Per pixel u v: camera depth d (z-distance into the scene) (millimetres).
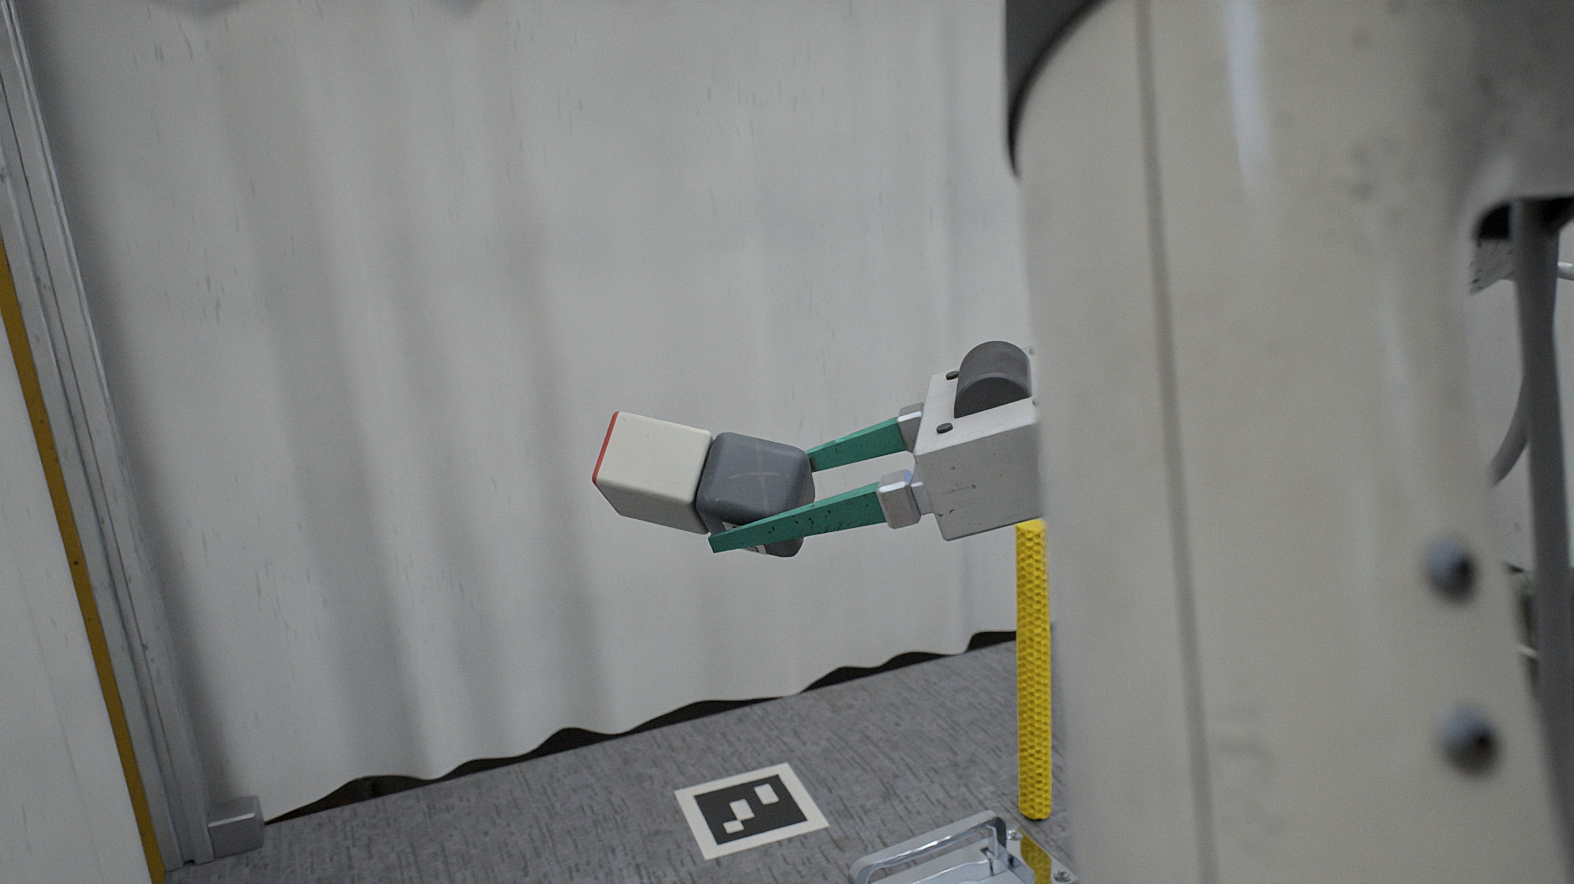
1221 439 111
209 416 726
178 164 690
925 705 887
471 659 832
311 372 751
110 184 672
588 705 878
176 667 736
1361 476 103
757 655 909
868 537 926
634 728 1042
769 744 846
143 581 693
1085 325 131
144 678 713
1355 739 99
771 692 917
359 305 743
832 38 817
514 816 777
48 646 648
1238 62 115
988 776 785
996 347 427
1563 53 129
